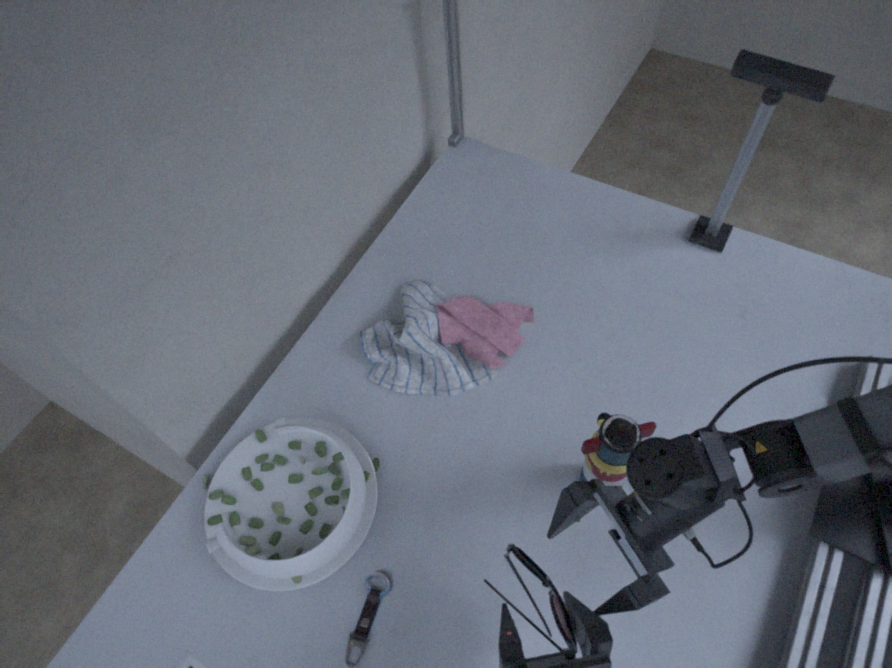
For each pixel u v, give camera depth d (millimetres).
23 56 577
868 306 1049
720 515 894
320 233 1117
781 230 2253
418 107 1238
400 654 832
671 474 608
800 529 877
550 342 1057
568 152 2332
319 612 865
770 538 873
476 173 1269
